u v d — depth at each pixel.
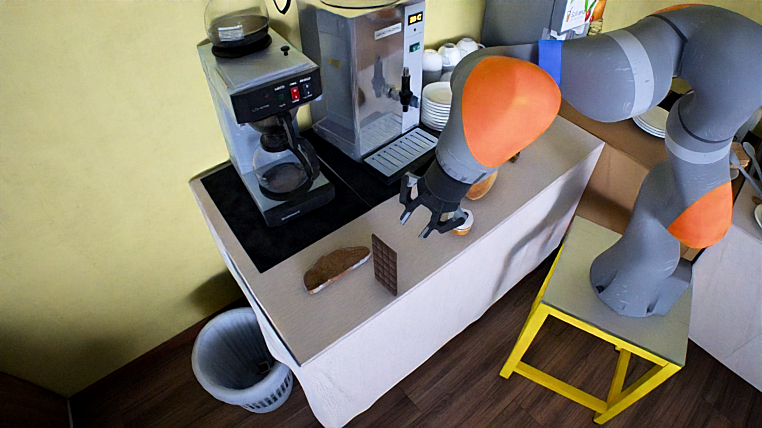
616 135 1.380
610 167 1.376
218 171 1.172
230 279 1.512
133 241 1.122
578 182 1.373
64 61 0.750
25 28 0.676
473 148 0.548
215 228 1.013
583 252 1.187
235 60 0.836
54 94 0.769
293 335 0.810
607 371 1.476
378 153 1.205
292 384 1.421
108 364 1.285
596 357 1.523
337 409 1.041
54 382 1.160
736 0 1.332
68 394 1.225
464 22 1.592
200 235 1.299
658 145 1.350
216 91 0.900
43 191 0.855
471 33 1.661
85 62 0.782
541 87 0.478
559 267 1.145
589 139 1.352
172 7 0.854
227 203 1.076
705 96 0.554
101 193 0.973
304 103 0.865
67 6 0.701
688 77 0.568
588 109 0.560
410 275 0.932
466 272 1.083
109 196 0.994
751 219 1.085
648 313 1.013
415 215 1.070
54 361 1.119
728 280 1.146
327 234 1.011
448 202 0.673
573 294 1.077
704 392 1.382
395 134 1.256
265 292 0.882
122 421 1.255
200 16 0.916
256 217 1.043
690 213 0.750
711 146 0.633
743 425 1.287
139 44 0.848
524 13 1.450
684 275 0.942
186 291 1.383
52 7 0.686
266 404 1.264
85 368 1.220
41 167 0.825
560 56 0.551
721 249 1.131
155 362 1.437
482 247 1.055
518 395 1.418
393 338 1.006
